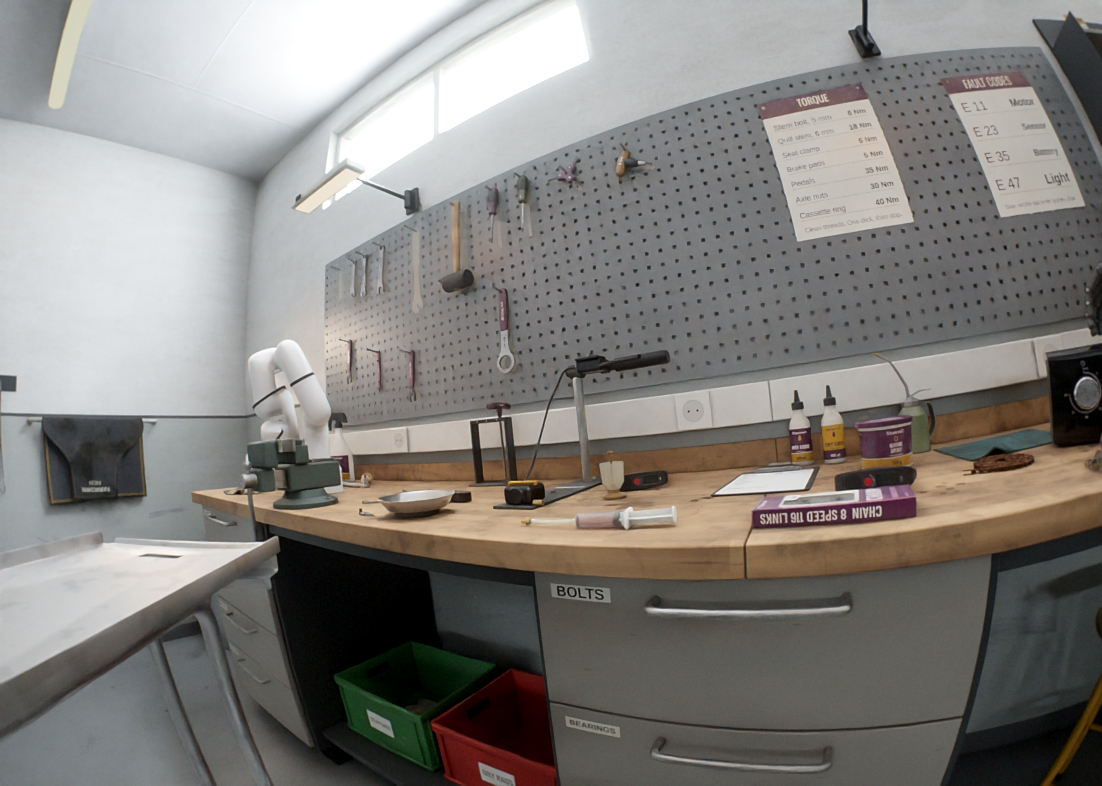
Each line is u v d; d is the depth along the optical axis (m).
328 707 1.054
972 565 0.309
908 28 0.746
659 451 1.105
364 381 1.724
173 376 2.027
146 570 0.362
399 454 1.623
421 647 1.305
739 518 0.535
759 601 0.431
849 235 0.880
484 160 1.474
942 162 0.740
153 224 1.932
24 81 0.852
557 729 0.550
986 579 0.297
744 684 0.427
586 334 1.229
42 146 1.220
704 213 1.067
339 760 1.021
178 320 2.078
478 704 1.063
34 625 0.161
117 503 1.626
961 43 0.663
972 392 0.730
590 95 1.266
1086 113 0.460
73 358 1.502
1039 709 0.478
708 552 0.443
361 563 1.299
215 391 2.253
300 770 0.949
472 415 1.444
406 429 1.521
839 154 0.882
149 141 1.783
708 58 1.067
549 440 1.232
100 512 1.529
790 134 0.945
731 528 0.495
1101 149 0.455
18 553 0.267
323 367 1.922
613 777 0.498
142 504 1.753
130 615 0.204
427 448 1.471
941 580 0.327
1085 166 0.494
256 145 2.195
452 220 1.451
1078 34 0.336
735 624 0.442
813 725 0.375
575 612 0.547
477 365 1.421
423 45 1.731
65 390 1.449
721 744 0.429
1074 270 0.554
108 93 1.292
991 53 0.606
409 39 1.704
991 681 0.596
